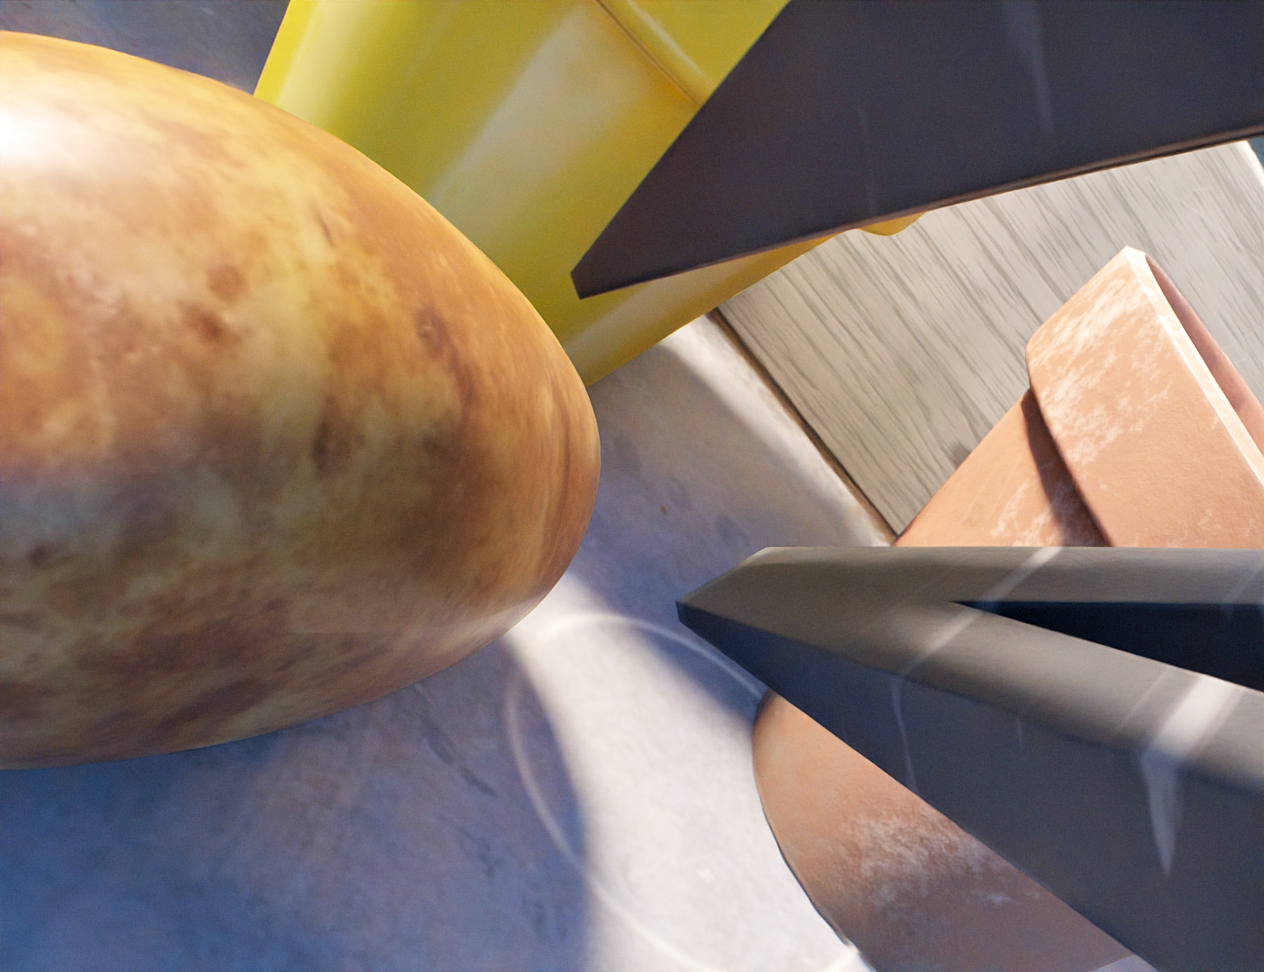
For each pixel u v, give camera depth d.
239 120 0.066
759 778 0.192
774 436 0.275
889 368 0.284
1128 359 0.149
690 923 0.162
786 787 0.187
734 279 0.184
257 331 0.064
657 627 0.193
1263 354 0.277
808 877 0.187
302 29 0.148
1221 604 0.074
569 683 0.166
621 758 0.168
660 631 0.193
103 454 0.059
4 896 0.089
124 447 0.060
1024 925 0.184
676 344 0.255
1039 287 0.273
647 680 0.183
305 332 0.067
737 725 0.198
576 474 0.105
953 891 0.180
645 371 0.236
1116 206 0.264
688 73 0.139
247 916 0.107
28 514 0.057
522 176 0.152
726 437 0.253
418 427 0.077
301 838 0.116
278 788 0.117
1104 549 0.081
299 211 0.067
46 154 0.055
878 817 0.179
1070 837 0.064
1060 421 0.153
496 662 0.155
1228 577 0.077
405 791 0.131
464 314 0.081
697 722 0.188
